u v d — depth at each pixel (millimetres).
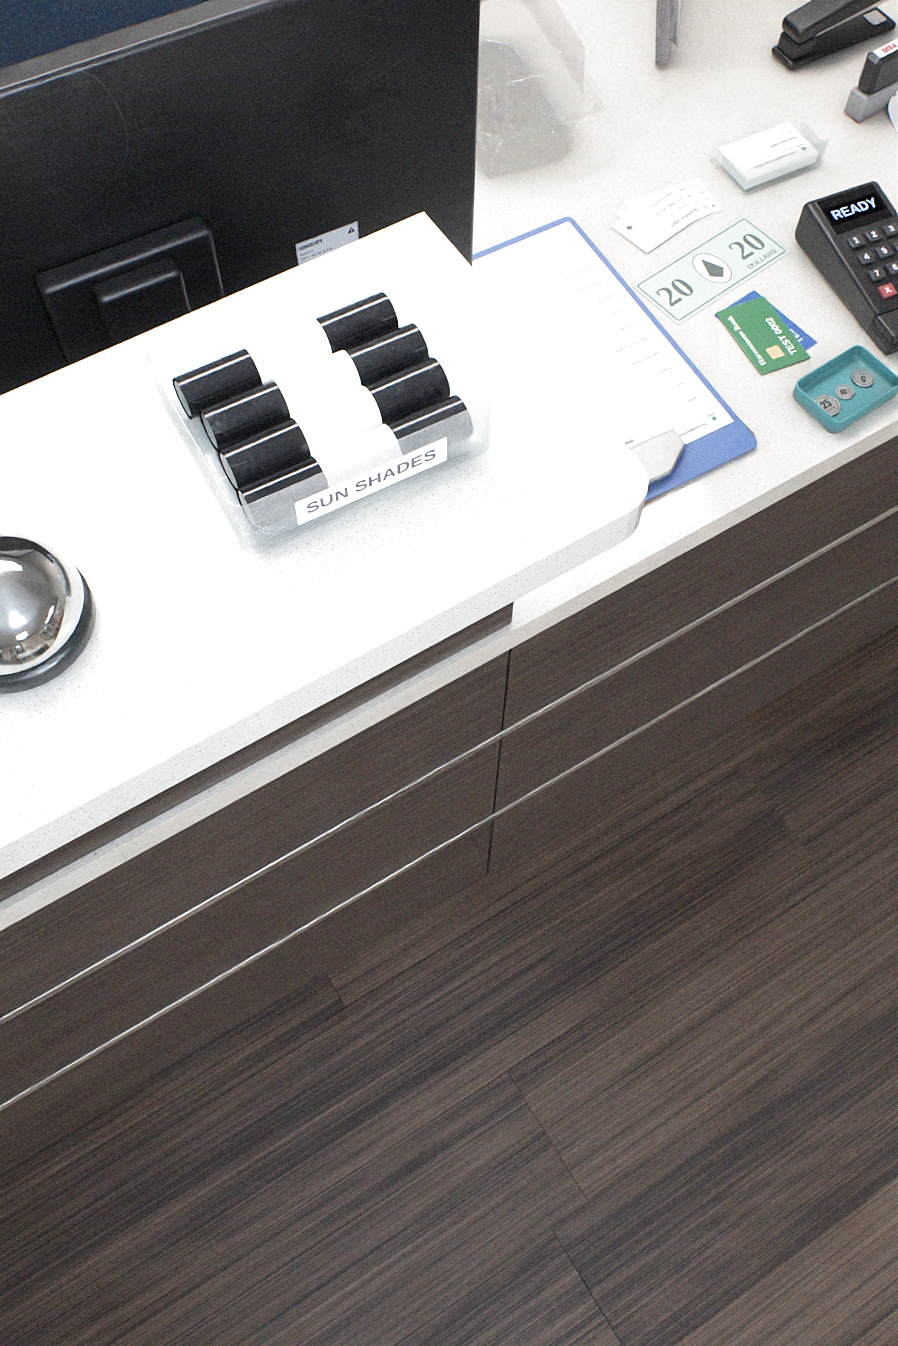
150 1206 1497
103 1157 1522
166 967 1210
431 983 1627
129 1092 1559
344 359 691
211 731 616
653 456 1090
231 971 1322
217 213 837
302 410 689
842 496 1229
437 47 819
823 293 1206
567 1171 1520
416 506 681
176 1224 1488
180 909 1114
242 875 1133
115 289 803
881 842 1724
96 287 804
